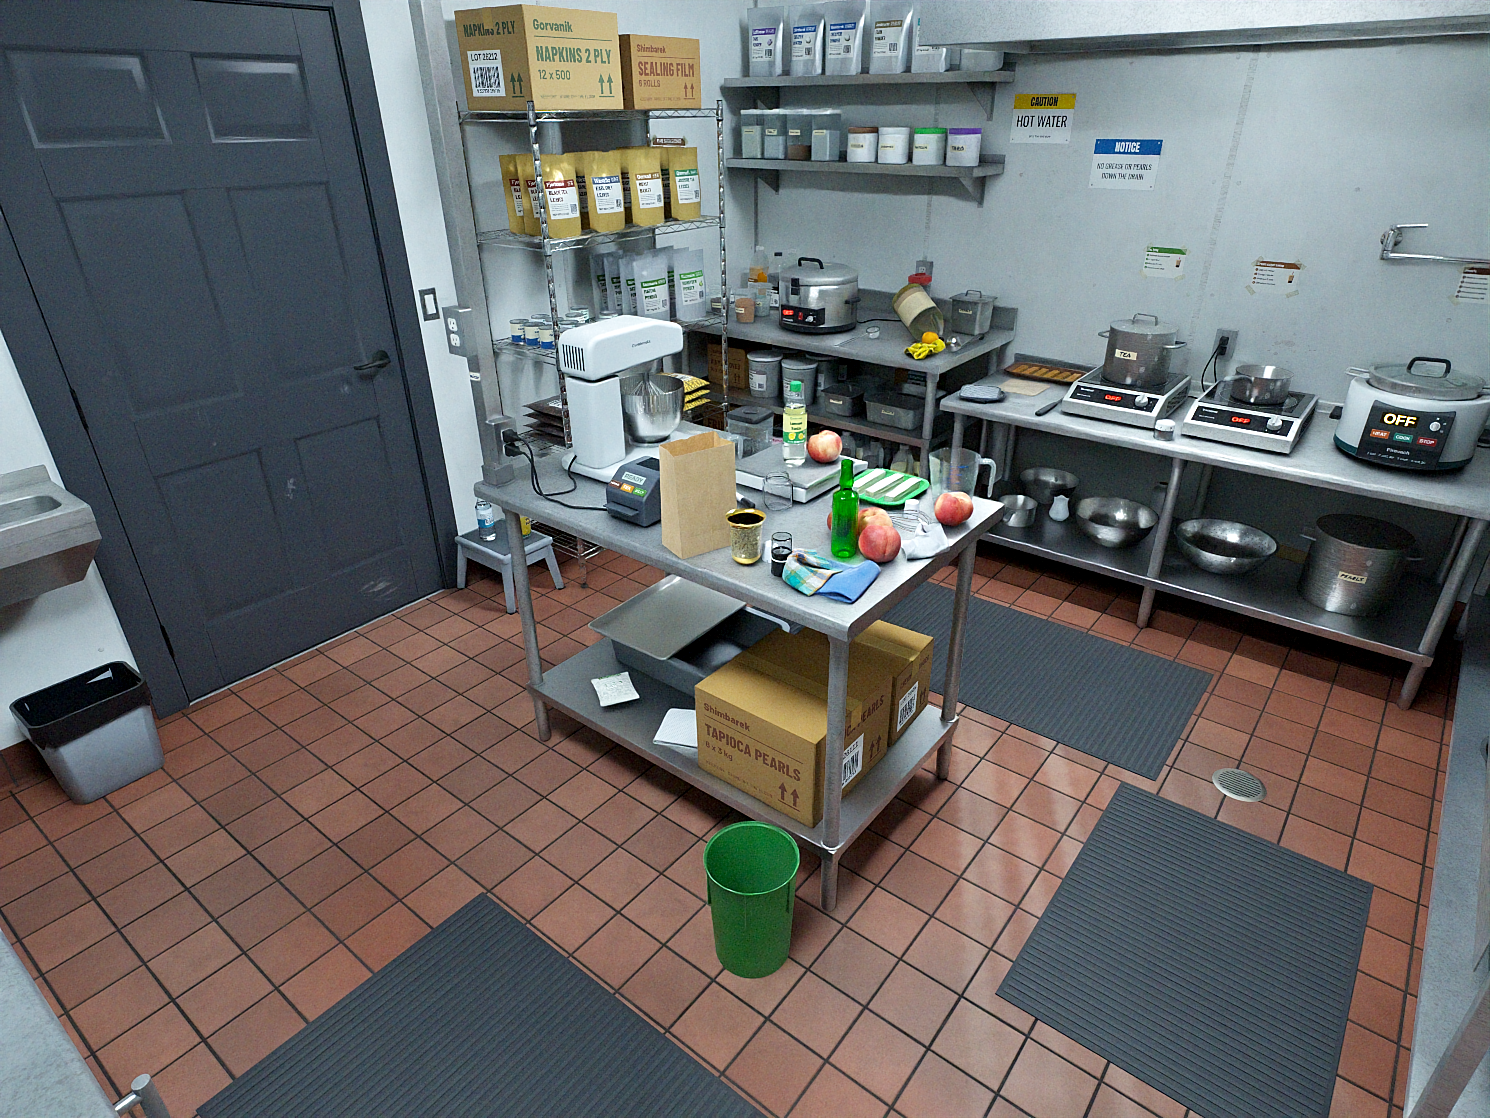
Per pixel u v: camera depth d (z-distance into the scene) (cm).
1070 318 382.6
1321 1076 185.1
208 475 287.0
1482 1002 139.1
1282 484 355.4
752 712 216.6
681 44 338.4
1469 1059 143.7
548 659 325.4
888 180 410.6
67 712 264.0
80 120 237.2
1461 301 300.7
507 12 285.7
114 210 248.4
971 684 308.7
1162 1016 197.0
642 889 230.2
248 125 268.3
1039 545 356.8
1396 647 289.1
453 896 228.6
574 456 243.2
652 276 362.5
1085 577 378.8
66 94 233.6
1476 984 182.2
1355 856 238.8
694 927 219.3
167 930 220.2
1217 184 331.4
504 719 294.0
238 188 270.9
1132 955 211.1
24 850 244.4
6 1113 91.8
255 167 272.6
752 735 219.2
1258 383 305.7
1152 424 315.1
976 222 392.4
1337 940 214.6
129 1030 196.9
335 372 310.4
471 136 324.9
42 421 247.2
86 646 272.6
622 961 210.9
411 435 340.3
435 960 211.0
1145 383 328.1
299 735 287.5
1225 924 218.7
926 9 284.9
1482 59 276.9
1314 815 252.4
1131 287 362.9
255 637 314.3
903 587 191.0
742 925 196.9
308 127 282.0
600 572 385.6
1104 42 336.2
